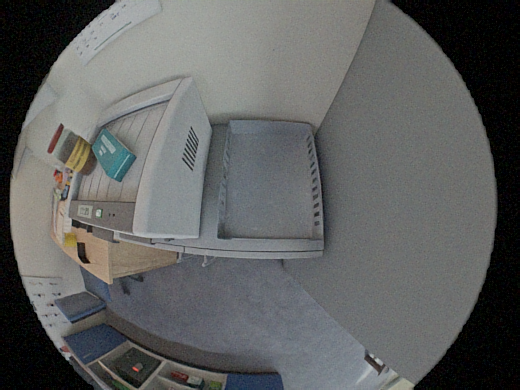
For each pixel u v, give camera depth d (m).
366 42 0.109
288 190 0.421
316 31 0.142
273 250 0.388
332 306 0.315
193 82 0.257
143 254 0.675
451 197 0.058
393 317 0.112
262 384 0.611
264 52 0.222
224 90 0.340
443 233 0.068
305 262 0.597
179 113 0.235
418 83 0.060
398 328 0.090
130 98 0.246
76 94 0.135
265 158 0.444
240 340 0.930
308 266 0.555
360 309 0.202
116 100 0.270
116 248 0.475
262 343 0.920
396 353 0.060
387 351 0.080
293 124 0.411
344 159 0.325
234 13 0.116
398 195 0.159
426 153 0.094
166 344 0.879
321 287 0.409
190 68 0.252
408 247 0.129
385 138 0.174
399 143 0.144
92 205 0.183
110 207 0.182
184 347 0.887
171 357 0.830
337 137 0.348
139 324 0.916
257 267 1.086
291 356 0.868
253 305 1.014
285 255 0.387
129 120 0.260
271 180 0.428
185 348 0.884
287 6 0.092
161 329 0.926
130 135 0.246
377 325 0.138
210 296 1.031
